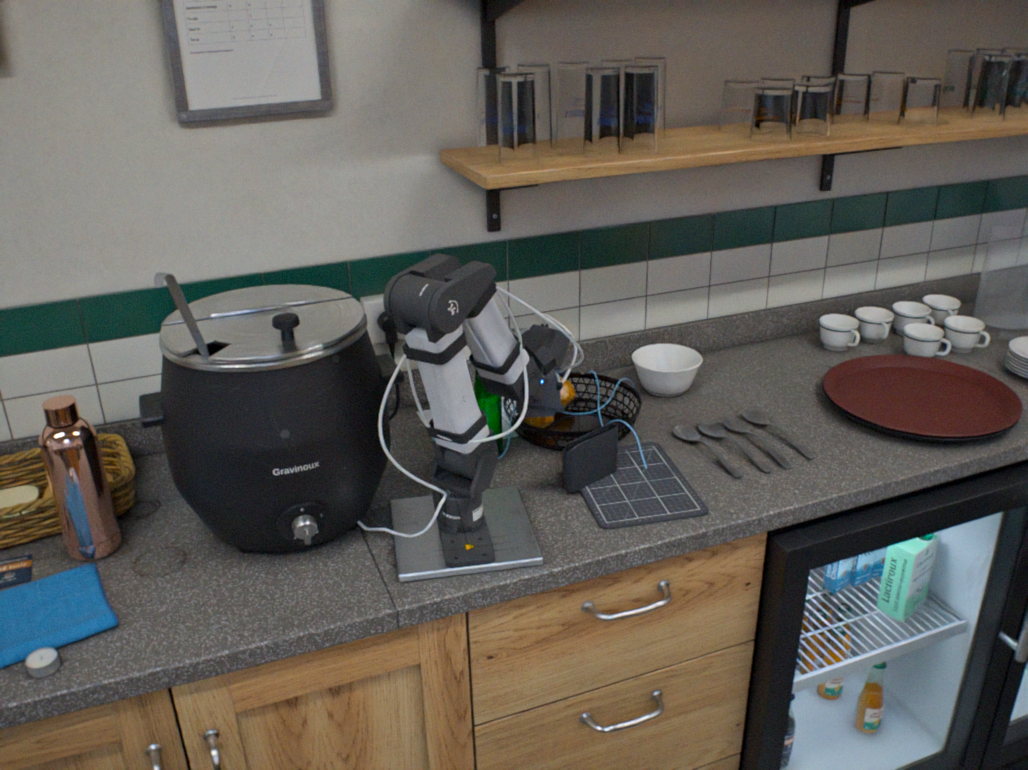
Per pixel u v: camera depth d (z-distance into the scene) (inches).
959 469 62.01
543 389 55.81
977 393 70.10
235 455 48.87
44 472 60.34
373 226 65.13
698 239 75.22
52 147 55.67
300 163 61.60
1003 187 85.58
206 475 49.94
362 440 52.00
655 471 61.30
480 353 52.26
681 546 55.02
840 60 73.33
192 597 50.27
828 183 77.53
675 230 74.09
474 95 64.17
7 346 58.84
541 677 55.49
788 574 57.48
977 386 71.21
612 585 54.71
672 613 57.52
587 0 64.48
